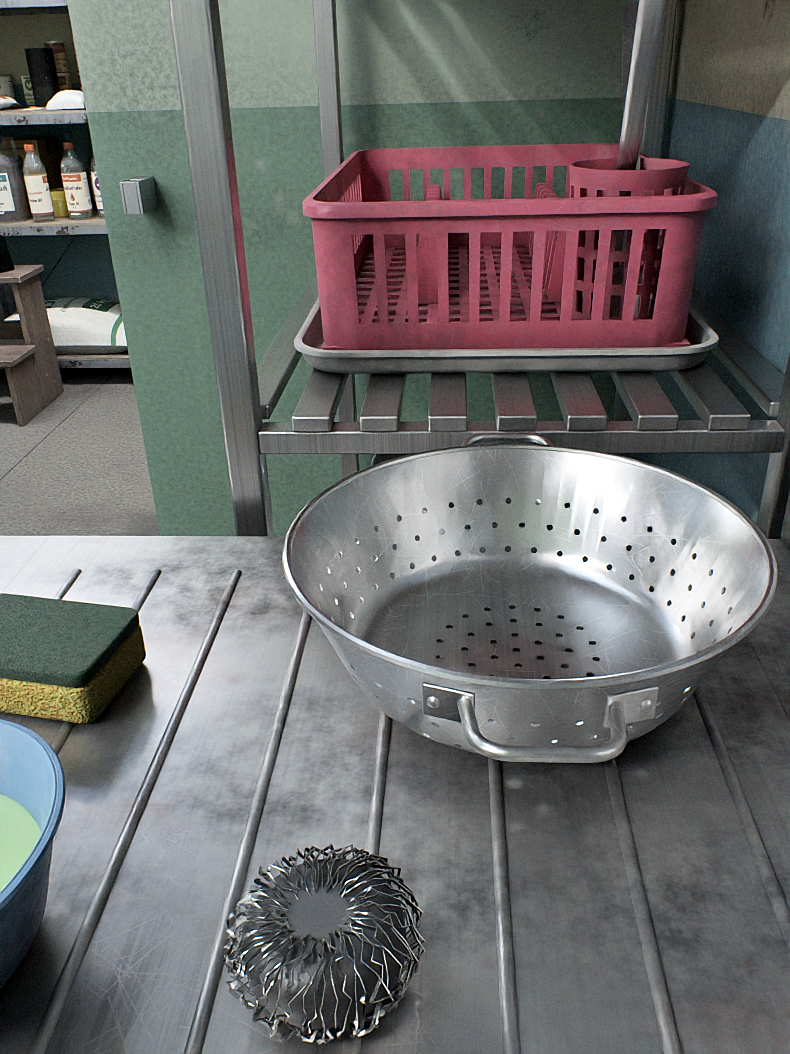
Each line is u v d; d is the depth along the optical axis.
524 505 0.549
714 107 0.898
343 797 0.409
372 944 0.299
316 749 0.439
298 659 0.502
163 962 0.337
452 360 0.687
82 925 0.350
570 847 0.380
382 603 0.514
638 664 0.462
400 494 0.533
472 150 1.022
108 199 1.218
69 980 0.329
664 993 0.318
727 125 0.855
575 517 0.540
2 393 3.563
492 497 0.549
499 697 0.352
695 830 0.386
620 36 1.091
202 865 0.377
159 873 0.374
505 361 0.685
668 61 1.035
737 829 0.386
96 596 0.571
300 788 0.415
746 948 0.335
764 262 0.752
